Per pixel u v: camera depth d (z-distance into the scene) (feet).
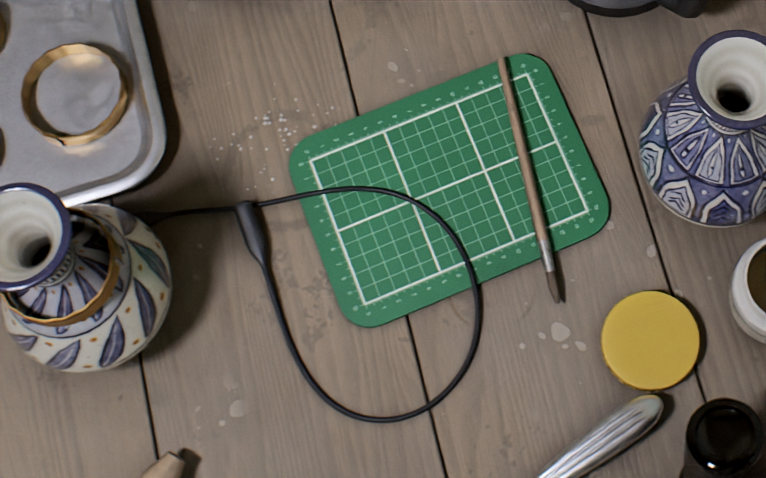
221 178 3.262
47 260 2.630
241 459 3.051
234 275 3.187
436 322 3.162
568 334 3.161
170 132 3.297
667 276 3.218
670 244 3.237
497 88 3.342
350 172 3.263
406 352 3.138
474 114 3.318
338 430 3.077
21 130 3.279
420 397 3.106
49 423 3.066
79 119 3.292
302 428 3.076
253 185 3.259
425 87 3.351
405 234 3.216
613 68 3.380
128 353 2.948
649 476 3.061
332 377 3.115
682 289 3.202
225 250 3.205
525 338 3.155
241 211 3.192
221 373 3.112
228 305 3.163
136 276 2.906
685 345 3.124
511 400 3.108
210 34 3.382
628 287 3.201
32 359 3.112
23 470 3.032
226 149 3.286
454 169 3.272
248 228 3.185
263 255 3.175
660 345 3.122
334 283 3.174
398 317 3.152
